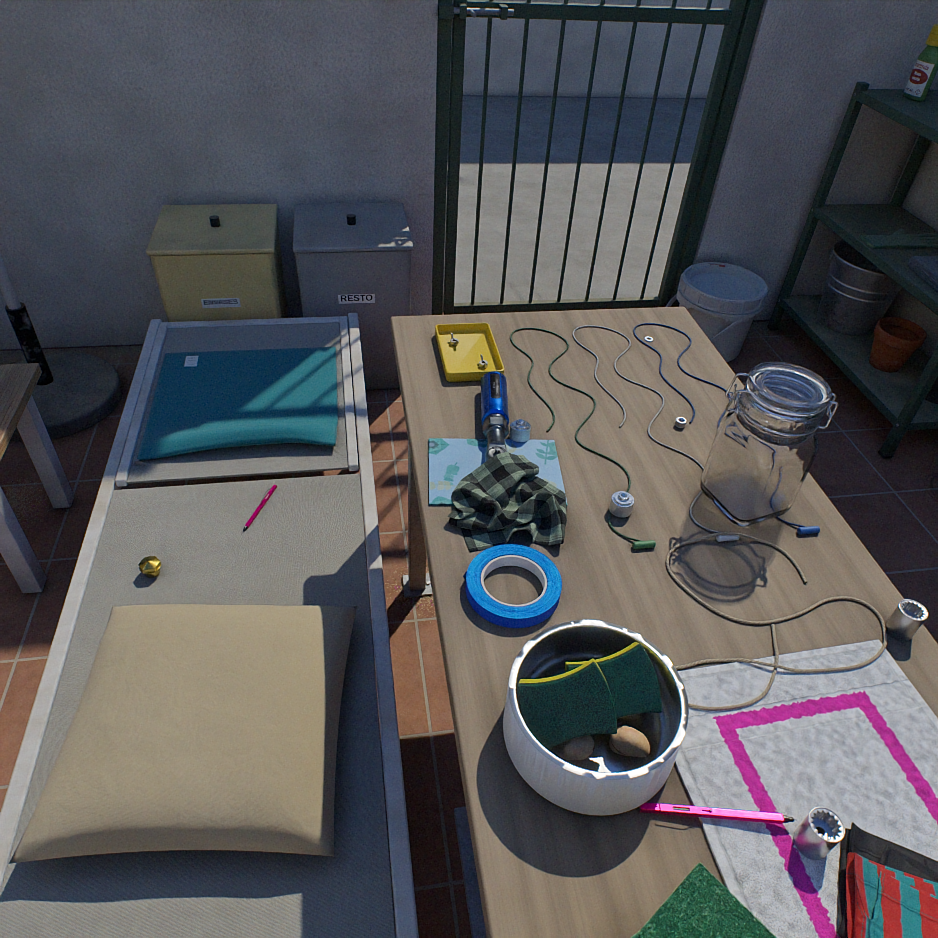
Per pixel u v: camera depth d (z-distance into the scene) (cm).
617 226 364.2
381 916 102.6
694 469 111.0
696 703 80.7
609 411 120.8
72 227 232.3
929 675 85.6
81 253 238.2
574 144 454.2
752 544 99.9
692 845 69.7
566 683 71.7
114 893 102.9
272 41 207.8
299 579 146.4
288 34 207.3
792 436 91.7
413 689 165.2
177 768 104.7
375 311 229.3
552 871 67.3
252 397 188.5
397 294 226.6
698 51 232.0
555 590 89.6
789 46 231.4
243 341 208.5
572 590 92.1
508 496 102.8
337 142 228.4
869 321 262.5
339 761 118.9
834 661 85.8
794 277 279.5
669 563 96.5
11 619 173.2
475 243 262.6
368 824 111.8
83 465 214.0
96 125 214.5
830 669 84.5
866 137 255.7
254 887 104.4
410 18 209.5
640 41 517.0
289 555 150.9
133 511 157.7
